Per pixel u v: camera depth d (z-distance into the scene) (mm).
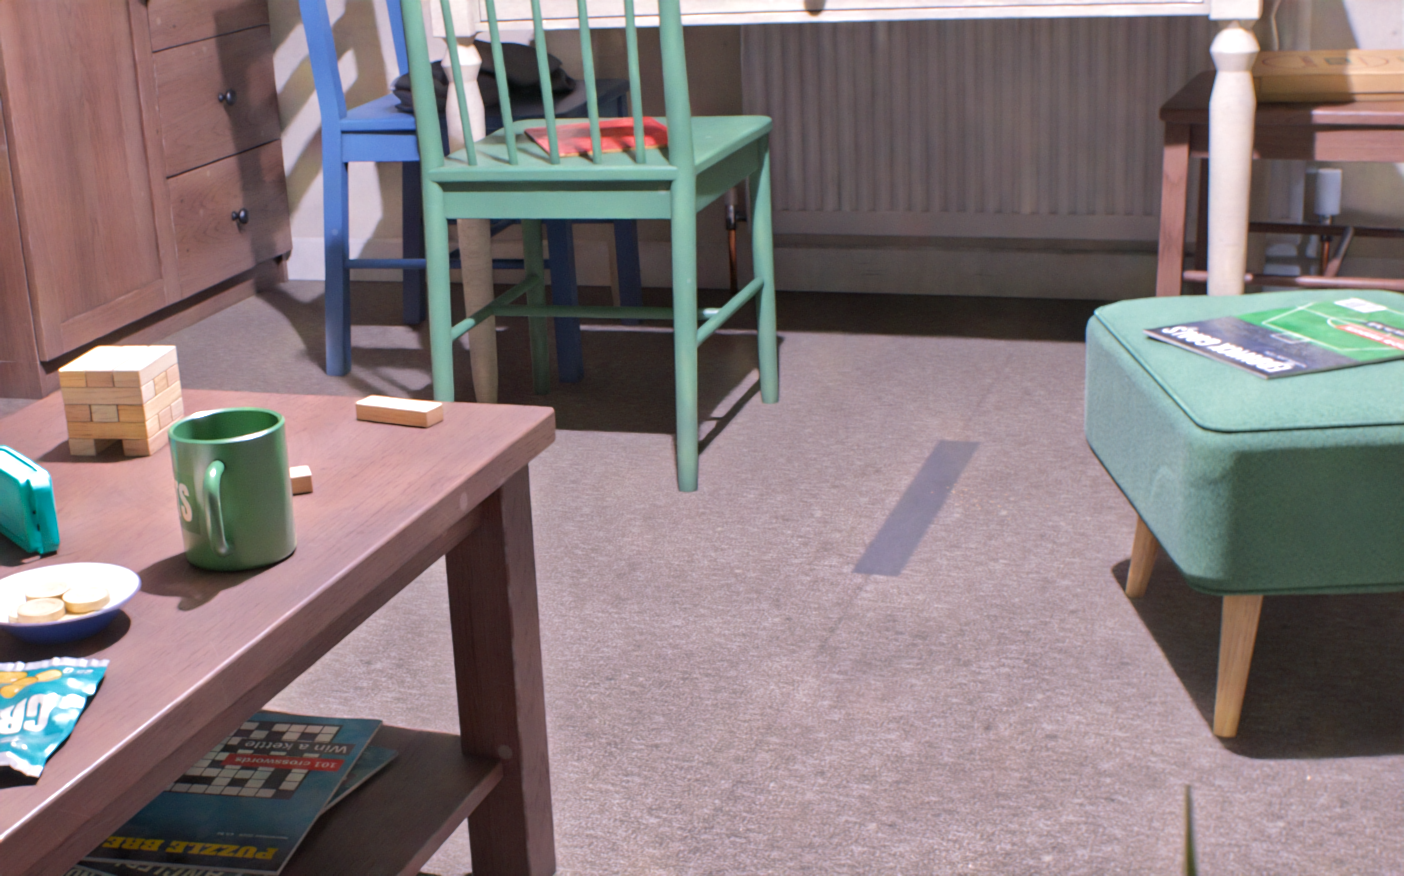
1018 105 3496
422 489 1508
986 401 3089
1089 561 2430
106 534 1469
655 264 3978
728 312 2917
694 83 3830
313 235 4301
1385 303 2123
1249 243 3288
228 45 3993
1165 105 2865
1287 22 3254
